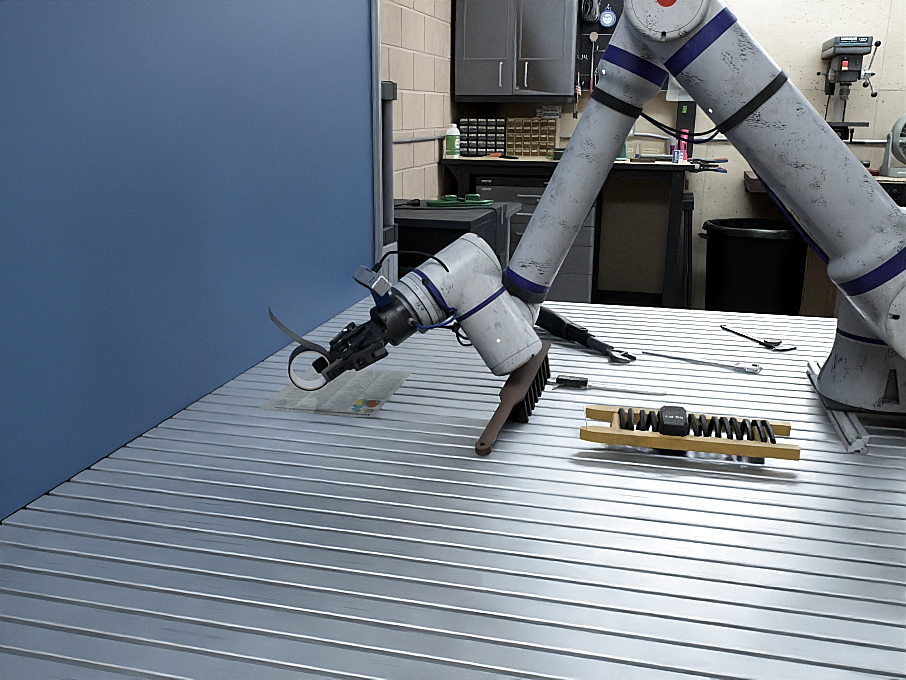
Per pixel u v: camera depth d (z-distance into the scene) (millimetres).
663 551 1049
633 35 1338
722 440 1316
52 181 1158
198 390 1575
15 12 1071
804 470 1296
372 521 1118
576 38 5069
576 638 874
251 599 938
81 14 1190
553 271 1515
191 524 1106
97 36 1227
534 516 1136
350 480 1241
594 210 5009
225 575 990
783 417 1515
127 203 1324
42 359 1164
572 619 907
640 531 1099
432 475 1261
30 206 1121
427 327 1345
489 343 1413
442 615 912
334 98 2111
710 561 1035
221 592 951
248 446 1364
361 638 871
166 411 1475
